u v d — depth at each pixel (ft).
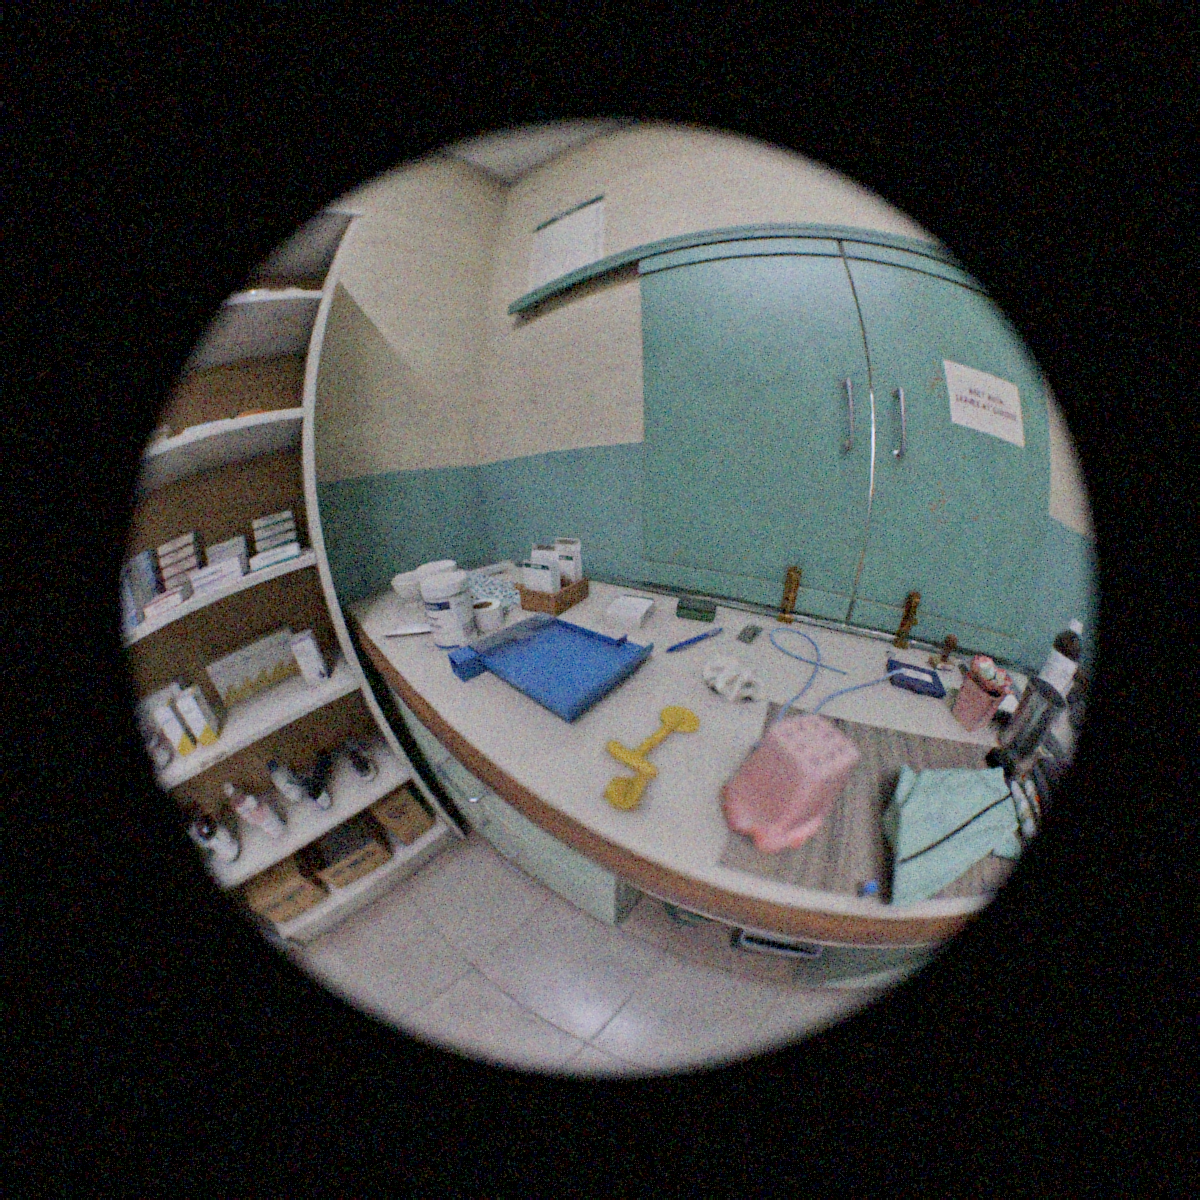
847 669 1.215
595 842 0.594
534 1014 0.720
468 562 2.875
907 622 1.270
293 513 1.508
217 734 0.665
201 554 0.795
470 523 3.185
